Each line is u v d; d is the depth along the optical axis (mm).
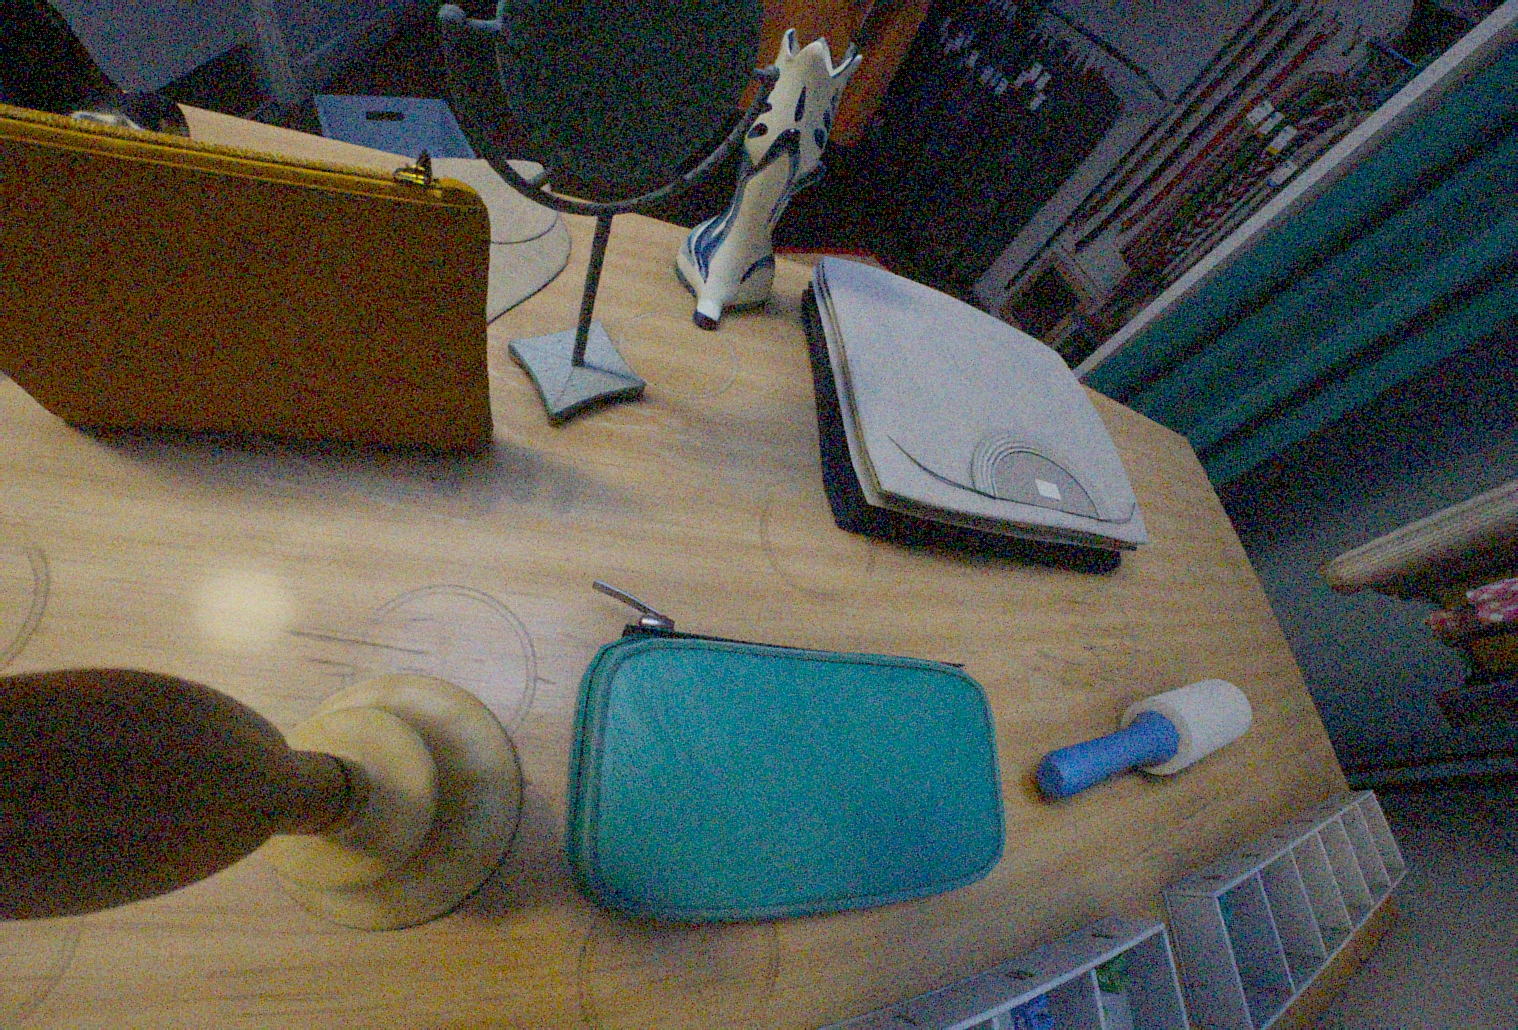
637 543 225
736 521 251
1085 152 1902
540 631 190
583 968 141
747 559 244
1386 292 688
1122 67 1755
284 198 103
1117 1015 198
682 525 238
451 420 187
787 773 174
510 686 176
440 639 172
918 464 256
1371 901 286
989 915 204
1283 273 801
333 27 1402
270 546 158
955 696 219
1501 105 510
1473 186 542
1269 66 1293
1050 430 338
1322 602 1477
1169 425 1043
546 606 195
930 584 284
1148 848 260
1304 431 815
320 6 1307
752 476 268
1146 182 1691
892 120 2324
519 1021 127
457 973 127
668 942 155
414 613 172
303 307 128
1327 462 1430
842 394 282
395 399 169
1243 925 245
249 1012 102
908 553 288
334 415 168
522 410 231
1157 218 1418
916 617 269
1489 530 328
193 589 141
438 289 136
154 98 179
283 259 114
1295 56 1209
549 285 275
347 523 174
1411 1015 231
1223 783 319
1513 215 501
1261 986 228
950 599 285
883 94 1133
